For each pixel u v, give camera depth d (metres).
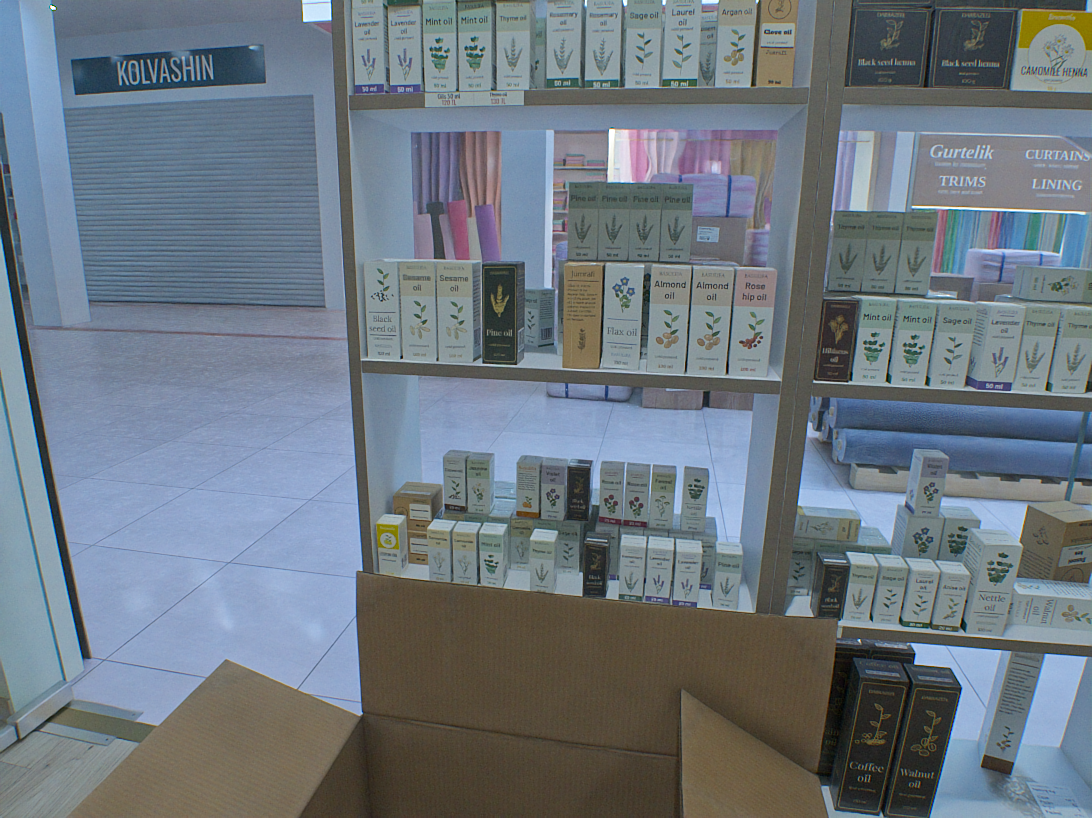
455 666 0.952
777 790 0.814
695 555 0.900
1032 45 0.687
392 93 0.804
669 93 0.751
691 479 0.935
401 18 0.788
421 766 1.005
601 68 0.767
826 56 0.712
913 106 0.716
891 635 0.870
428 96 0.795
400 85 0.809
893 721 0.923
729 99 0.741
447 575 0.970
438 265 0.855
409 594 0.939
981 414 3.084
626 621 0.892
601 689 0.919
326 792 0.889
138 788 0.782
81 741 1.552
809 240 0.764
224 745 0.876
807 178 0.747
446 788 1.009
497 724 0.960
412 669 0.966
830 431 3.468
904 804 0.952
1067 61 0.685
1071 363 0.758
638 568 0.919
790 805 0.803
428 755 0.997
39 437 1.686
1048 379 0.776
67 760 1.492
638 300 0.833
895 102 0.712
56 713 1.635
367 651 0.973
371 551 0.975
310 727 0.948
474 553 0.954
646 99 0.757
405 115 0.858
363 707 0.996
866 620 0.884
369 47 0.801
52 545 1.694
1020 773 1.038
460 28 0.777
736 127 0.918
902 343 0.785
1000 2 0.734
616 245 0.894
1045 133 0.854
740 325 0.815
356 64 0.809
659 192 0.871
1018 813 0.962
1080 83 0.688
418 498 1.001
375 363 0.898
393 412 1.024
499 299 0.857
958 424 3.102
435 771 1.004
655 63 0.760
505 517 0.997
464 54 0.784
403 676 0.972
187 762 0.835
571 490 0.970
